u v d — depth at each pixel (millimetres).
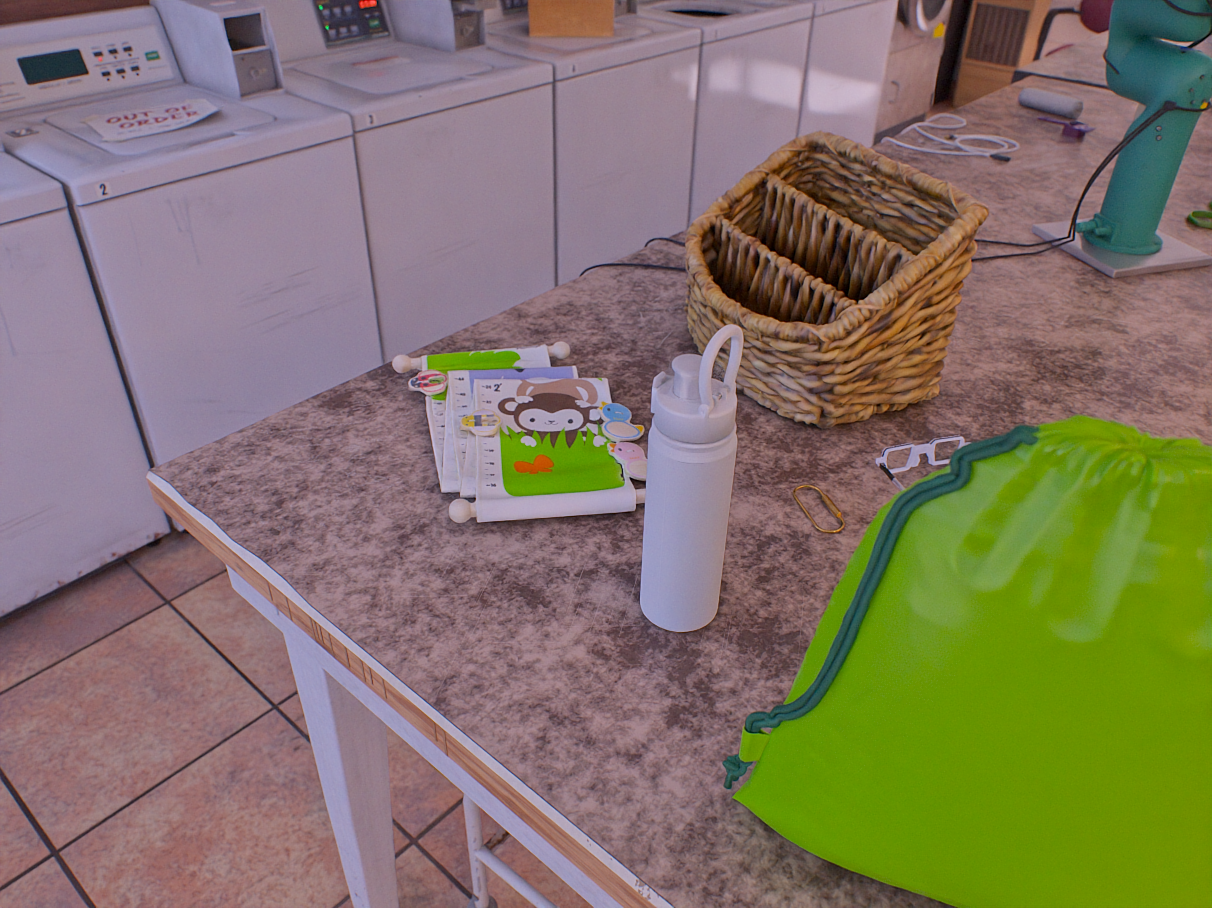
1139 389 1240
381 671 834
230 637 2074
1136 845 543
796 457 1102
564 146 2801
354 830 1284
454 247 2633
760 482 1061
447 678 821
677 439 752
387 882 1416
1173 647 470
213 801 1737
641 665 836
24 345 1872
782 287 1192
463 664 835
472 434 1111
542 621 879
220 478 1055
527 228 2822
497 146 2603
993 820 564
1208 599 462
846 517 1012
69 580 2151
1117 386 1246
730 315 1168
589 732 776
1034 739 522
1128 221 1563
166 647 2047
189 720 1888
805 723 632
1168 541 455
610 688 815
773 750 671
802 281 1151
